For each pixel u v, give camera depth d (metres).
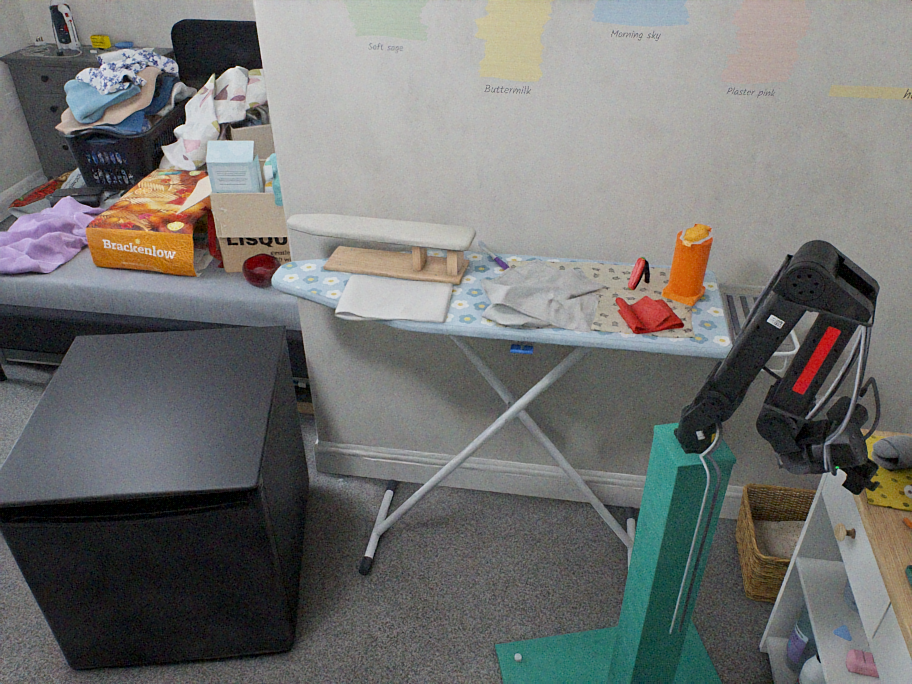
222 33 3.924
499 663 1.933
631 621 1.541
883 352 1.953
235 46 3.952
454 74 1.727
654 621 1.474
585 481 2.358
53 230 2.850
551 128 1.761
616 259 1.924
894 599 1.223
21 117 4.192
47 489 1.600
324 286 1.780
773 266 1.867
